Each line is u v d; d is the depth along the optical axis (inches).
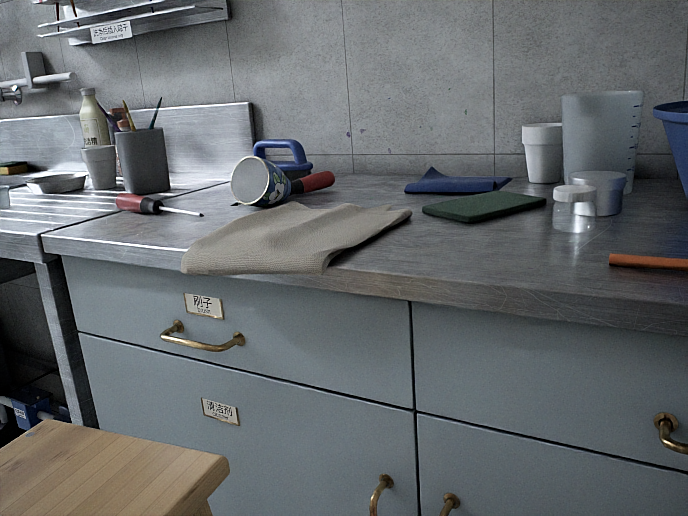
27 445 21.60
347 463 28.51
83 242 33.06
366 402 26.82
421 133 44.49
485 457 24.38
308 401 28.66
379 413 26.60
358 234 27.68
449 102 42.71
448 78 42.24
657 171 37.08
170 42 54.51
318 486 30.03
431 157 44.62
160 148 47.72
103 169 51.87
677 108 31.01
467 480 25.17
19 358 82.34
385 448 27.01
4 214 44.13
